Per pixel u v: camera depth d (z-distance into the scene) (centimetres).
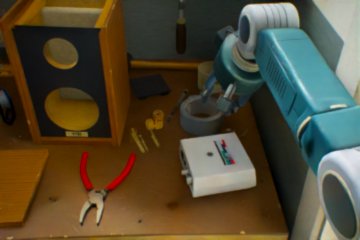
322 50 66.5
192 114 105.1
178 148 94.7
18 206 78.8
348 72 53.9
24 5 87.8
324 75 48.9
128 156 92.4
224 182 81.6
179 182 85.9
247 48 60.2
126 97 103.5
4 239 75.0
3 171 86.3
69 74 85.0
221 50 68.4
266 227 76.9
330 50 63.3
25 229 76.5
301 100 47.4
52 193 83.5
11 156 90.0
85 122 99.8
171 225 77.0
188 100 102.5
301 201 73.3
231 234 76.0
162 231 75.9
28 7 87.6
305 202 71.2
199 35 128.7
